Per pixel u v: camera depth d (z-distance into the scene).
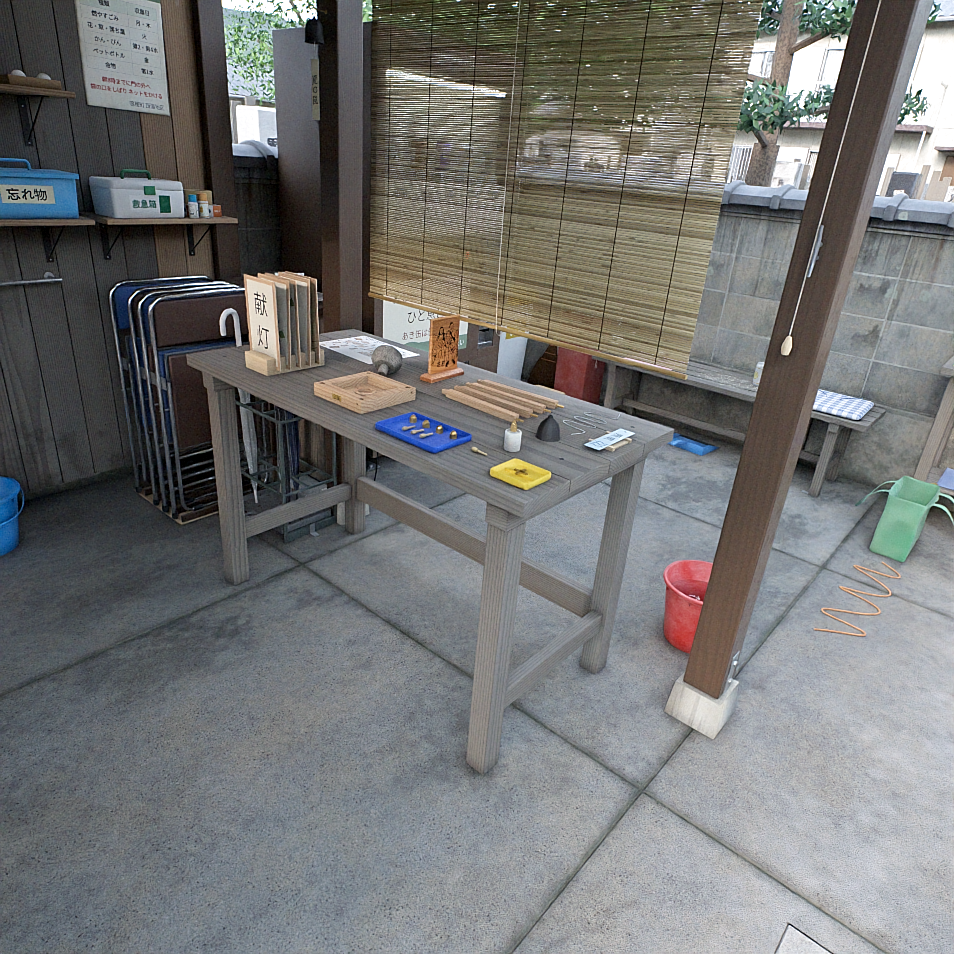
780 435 1.555
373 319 2.921
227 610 2.238
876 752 1.881
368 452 3.200
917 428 3.372
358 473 2.641
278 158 3.043
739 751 1.848
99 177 2.413
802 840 1.610
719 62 1.473
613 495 1.860
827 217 1.375
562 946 1.351
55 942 1.289
